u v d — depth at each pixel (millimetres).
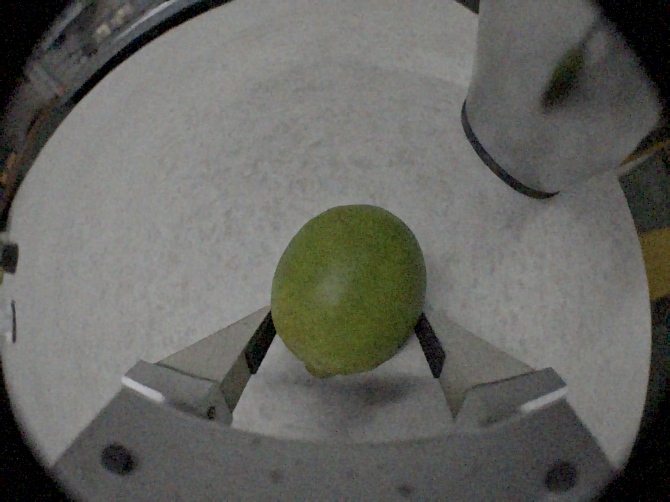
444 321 79
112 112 205
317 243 72
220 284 125
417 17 195
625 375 72
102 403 106
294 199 134
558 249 113
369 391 106
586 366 88
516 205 123
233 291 123
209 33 228
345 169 136
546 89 53
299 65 169
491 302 111
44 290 142
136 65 251
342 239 69
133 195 150
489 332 107
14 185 329
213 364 57
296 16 209
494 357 55
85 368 115
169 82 194
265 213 133
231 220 134
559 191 116
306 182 136
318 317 64
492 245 118
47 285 143
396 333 67
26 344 126
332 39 180
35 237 174
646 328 75
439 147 136
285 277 73
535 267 112
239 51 191
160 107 179
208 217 136
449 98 148
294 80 163
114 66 336
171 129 164
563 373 91
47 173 220
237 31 213
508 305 109
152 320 122
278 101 157
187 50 218
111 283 132
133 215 144
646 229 255
